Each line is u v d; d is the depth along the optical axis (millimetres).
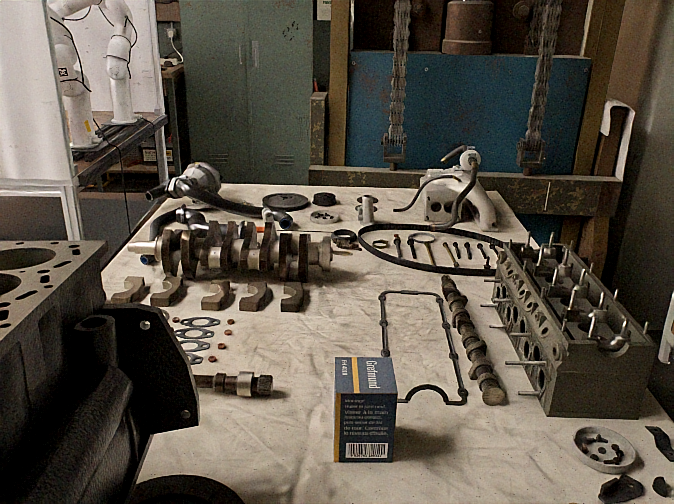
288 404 953
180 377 752
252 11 3928
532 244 1602
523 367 1062
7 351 460
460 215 1740
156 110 3389
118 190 4451
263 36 3994
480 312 1249
